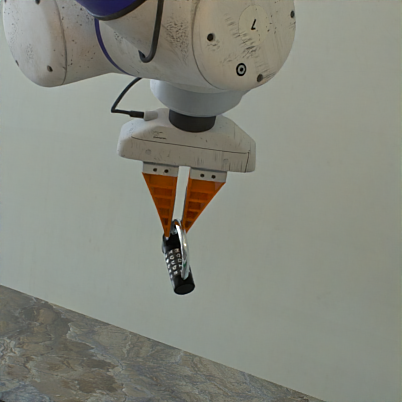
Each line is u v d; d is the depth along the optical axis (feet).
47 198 5.213
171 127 3.443
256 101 4.373
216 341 4.504
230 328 4.455
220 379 3.120
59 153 5.157
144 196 4.784
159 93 3.322
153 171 3.570
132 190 4.834
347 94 4.085
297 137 4.237
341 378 4.095
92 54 2.798
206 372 3.174
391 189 3.957
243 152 3.494
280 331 4.286
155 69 2.637
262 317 4.346
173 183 3.630
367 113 4.026
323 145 4.156
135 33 2.451
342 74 4.100
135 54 2.648
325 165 4.149
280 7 2.522
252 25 2.476
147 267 4.770
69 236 5.107
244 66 2.485
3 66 5.440
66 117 5.126
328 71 4.143
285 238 4.273
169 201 3.702
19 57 2.919
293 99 4.251
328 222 4.138
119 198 4.888
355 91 4.062
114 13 2.390
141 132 3.460
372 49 4.014
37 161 5.263
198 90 3.239
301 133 4.224
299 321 4.225
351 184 4.071
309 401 3.027
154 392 2.895
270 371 4.318
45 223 5.221
